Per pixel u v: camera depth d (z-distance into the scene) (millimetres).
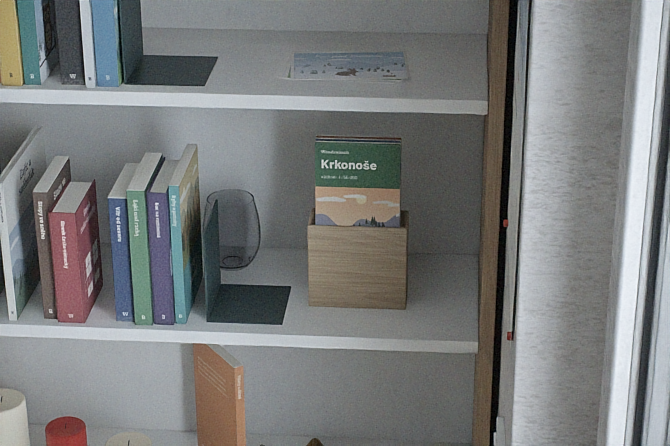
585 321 1505
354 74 1918
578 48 1389
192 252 2057
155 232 1969
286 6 2080
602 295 1492
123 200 1958
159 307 2014
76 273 2000
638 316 1364
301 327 2016
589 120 1417
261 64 1964
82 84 1896
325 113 2141
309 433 2365
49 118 2181
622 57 1389
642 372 1381
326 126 2149
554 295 1496
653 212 1321
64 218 1967
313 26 2089
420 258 2200
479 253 2183
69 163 2073
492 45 1789
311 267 2044
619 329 1371
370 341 1992
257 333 2003
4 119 2188
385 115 2134
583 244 1471
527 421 1559
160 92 1873
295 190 2194
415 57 1985
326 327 2016
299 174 2183
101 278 2117
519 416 1557
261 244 2235
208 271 2016
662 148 1290
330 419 2351
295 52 1998
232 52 2009
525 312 1507
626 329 1370
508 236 1801
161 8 2098
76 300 2017
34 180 2099
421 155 2154
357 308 2063
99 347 2333
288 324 2024
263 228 2224
